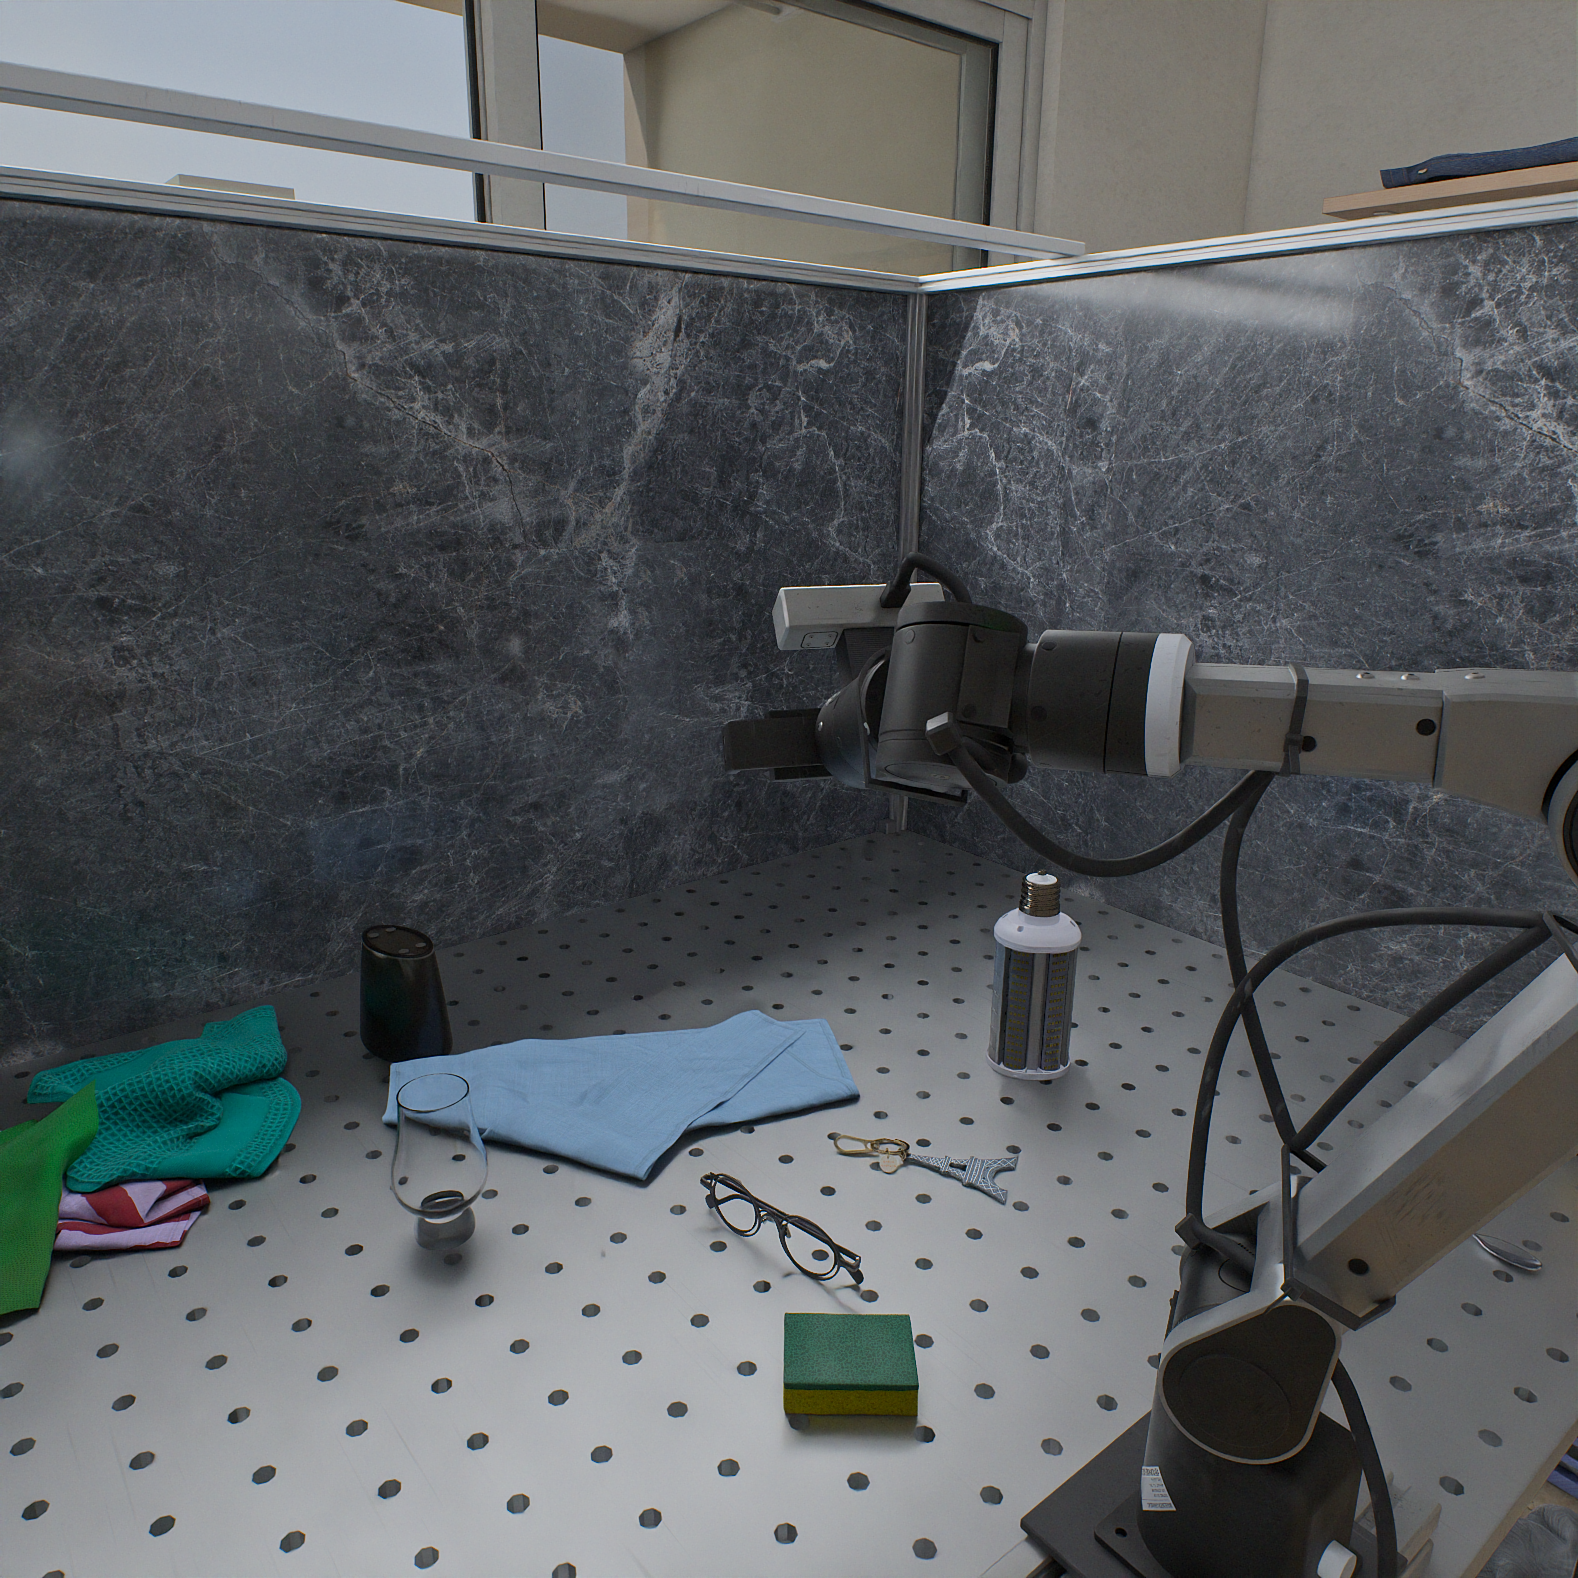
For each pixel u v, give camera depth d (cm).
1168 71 193.9
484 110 133.1
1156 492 128.4
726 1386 70.3
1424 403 105.4
